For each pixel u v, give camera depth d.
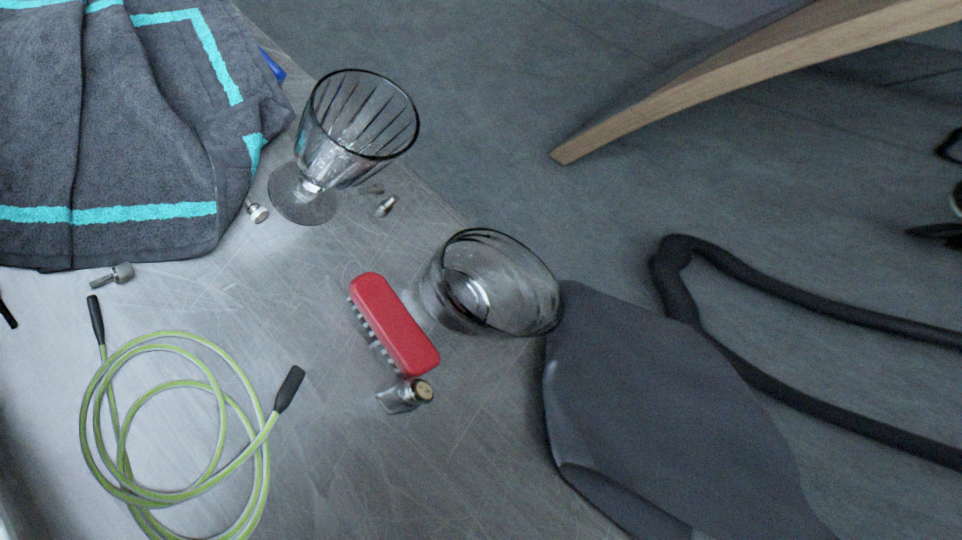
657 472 0.493
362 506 0.465
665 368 0.523
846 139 1.745
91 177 0.601
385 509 0.466
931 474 1.380
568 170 1.661
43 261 0.547
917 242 1.609
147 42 0.708
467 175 1.640
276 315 0.540
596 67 1.864
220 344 0.525
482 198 1.603
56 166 0.596
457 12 1.979
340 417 0.497
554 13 1.987
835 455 1.370
